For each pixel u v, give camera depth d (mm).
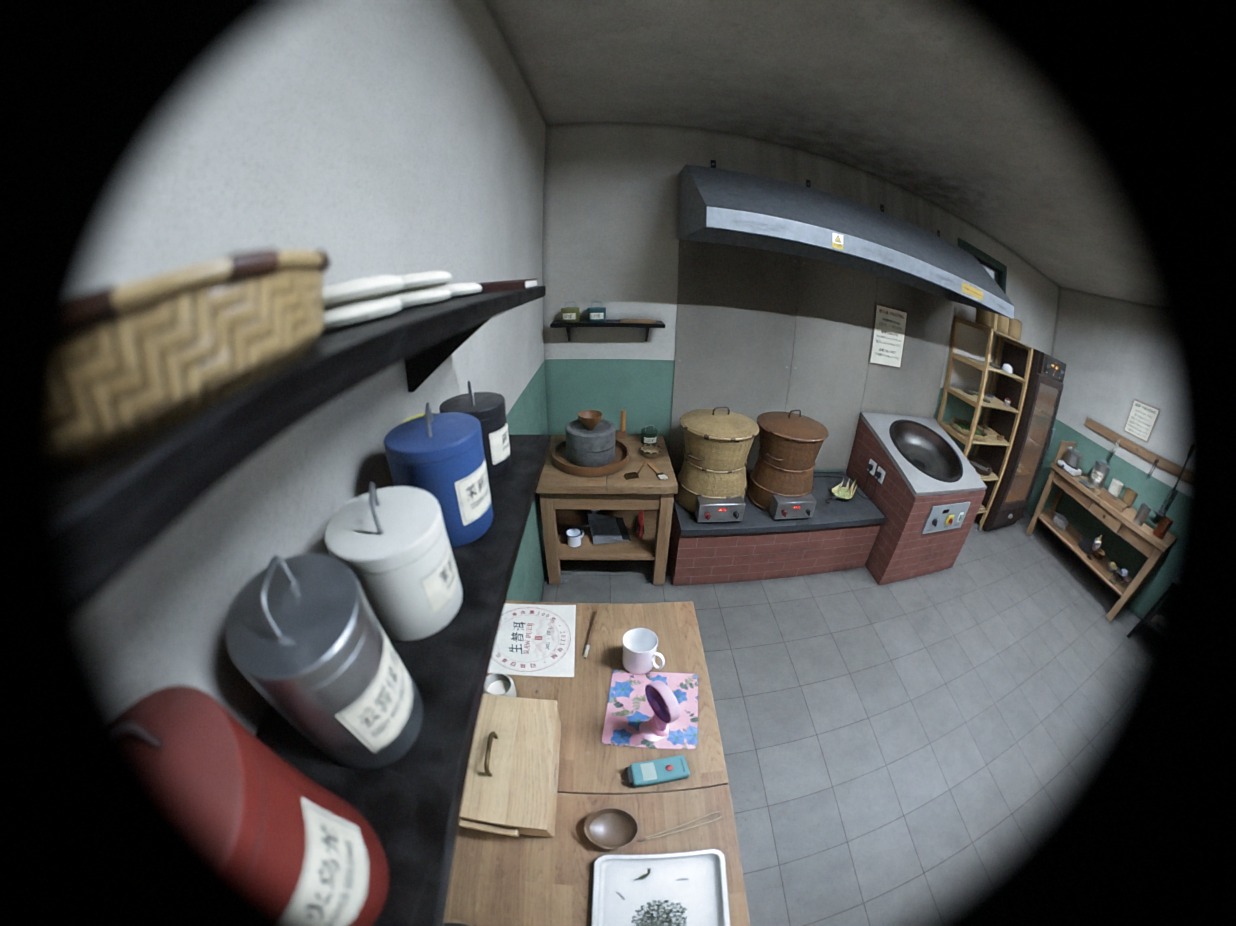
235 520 244
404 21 264
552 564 2166
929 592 1932
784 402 2385
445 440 473
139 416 51
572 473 2002
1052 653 1063
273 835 62
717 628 1928
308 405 128
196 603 169
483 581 462
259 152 173
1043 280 1748
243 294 83
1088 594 1290
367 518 363
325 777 183
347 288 241
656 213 1901
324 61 182
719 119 1460
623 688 858
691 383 2333
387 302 279
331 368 143
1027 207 907
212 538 207
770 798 1015
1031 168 593
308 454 379
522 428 1705
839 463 2584
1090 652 888
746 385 2338
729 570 2200
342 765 202
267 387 101
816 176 1735
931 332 2129
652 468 2063
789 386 2339
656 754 688
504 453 701
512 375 1492
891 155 1255
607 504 2009
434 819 184
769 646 1784
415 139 483
